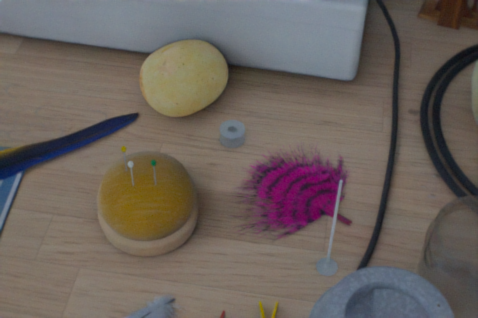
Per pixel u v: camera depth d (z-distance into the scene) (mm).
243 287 531
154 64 616
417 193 590
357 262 546
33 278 535
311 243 557
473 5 736
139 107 652
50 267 541
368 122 642
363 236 562
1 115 644
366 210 578
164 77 607
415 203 583
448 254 551
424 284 386
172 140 626
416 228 567
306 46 644
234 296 526
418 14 738
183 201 534
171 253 550
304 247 555
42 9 672
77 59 693
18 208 577
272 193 586
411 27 729
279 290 530
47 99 657
